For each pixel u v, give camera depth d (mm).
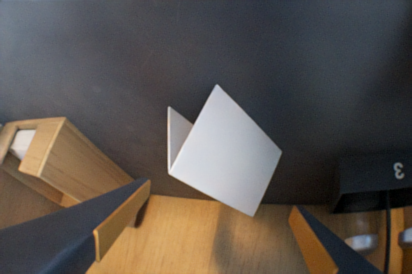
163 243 341
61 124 215
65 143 220
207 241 324
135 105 180
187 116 180
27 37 126
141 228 366
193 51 125
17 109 232
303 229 81
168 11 105
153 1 100
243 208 173
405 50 82
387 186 146
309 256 69
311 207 302
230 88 145
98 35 123
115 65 144
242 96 149
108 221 61
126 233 368
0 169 293
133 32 119
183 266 311
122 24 115
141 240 353
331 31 93
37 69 158
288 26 99
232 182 162
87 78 160
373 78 107
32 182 329
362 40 90
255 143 172
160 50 128
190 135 136
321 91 129
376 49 91
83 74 157
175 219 358
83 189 243
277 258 279
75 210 60
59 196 390
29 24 115
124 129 217
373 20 78
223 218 337
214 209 349
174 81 149
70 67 152
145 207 386
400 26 72
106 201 72
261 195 185
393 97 112
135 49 130
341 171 172
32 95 196
